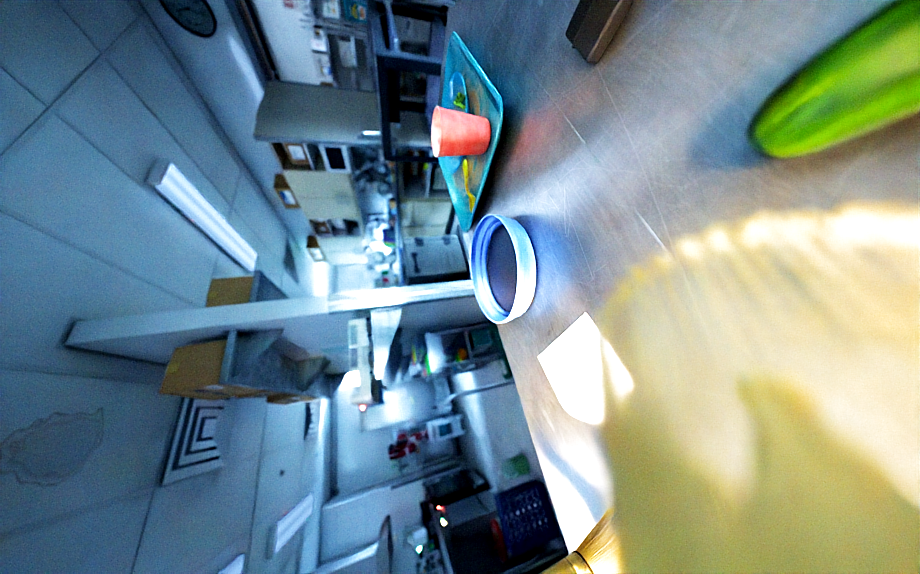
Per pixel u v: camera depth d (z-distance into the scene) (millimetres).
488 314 421
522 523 1875
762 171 122
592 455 257
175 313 1256
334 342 1955
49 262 1091
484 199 452
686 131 150
